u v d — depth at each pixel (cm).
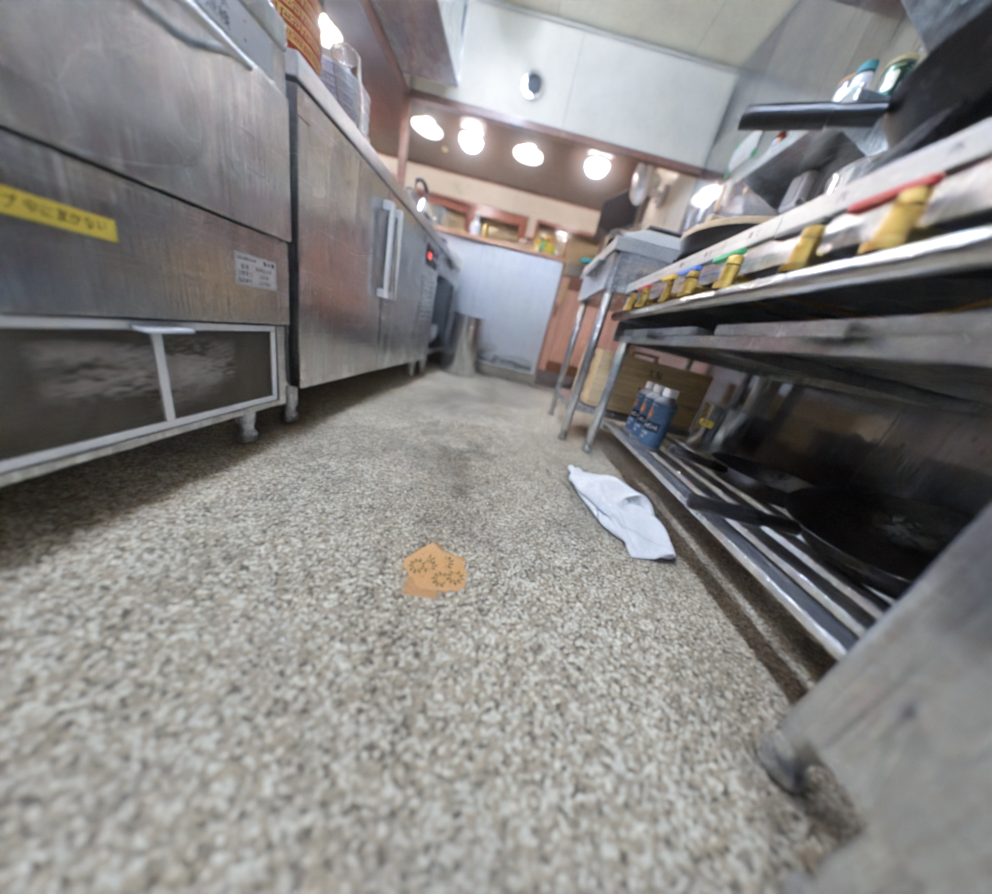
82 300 33.1
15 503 40.2
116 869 18.5
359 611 37.2
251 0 42.0
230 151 43.6
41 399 32.5
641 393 98.9
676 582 56.5
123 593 33.0
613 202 330.8
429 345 211.9
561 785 26.7
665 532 69.2
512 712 31.0
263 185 49.8
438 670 33.1
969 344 24.1
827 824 28.4
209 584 36.1
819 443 89.3
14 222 27.7
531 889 21.3
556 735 30.0
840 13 118.5
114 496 45.0
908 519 51.8
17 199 27.5
